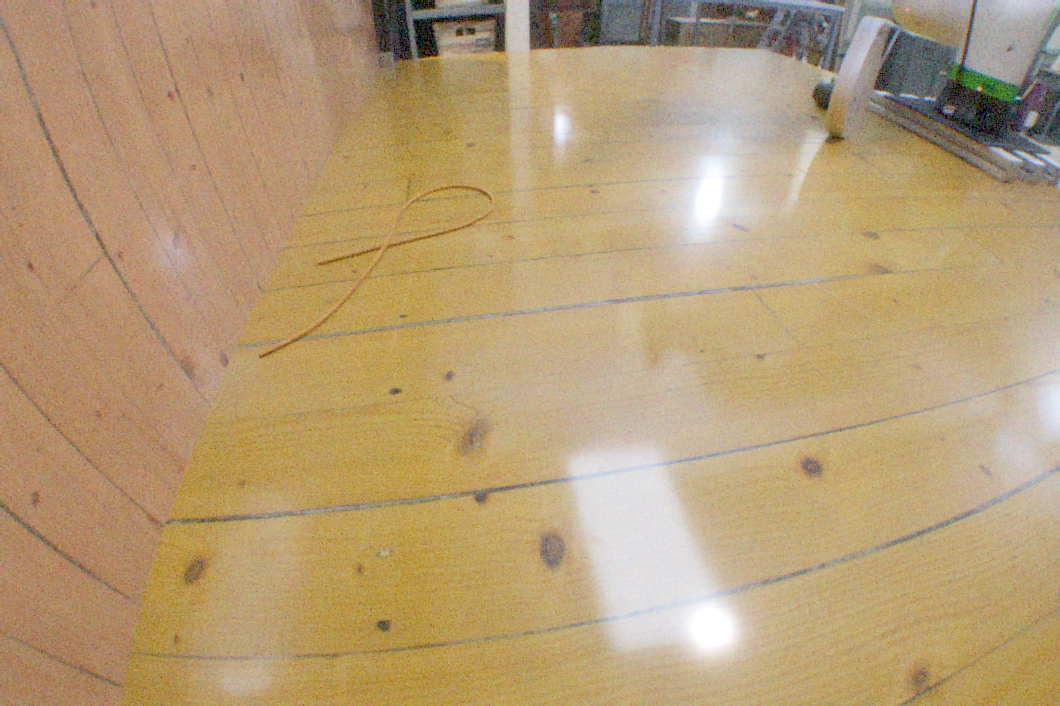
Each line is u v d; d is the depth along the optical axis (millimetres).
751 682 164
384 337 334
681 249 410
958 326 317
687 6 5770
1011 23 498
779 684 161
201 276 293
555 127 694
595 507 228
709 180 526
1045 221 470
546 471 245
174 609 189
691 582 197
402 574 206
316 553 214
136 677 163
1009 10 492
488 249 421
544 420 271
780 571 197
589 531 219
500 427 269
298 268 413
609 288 368
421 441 263
